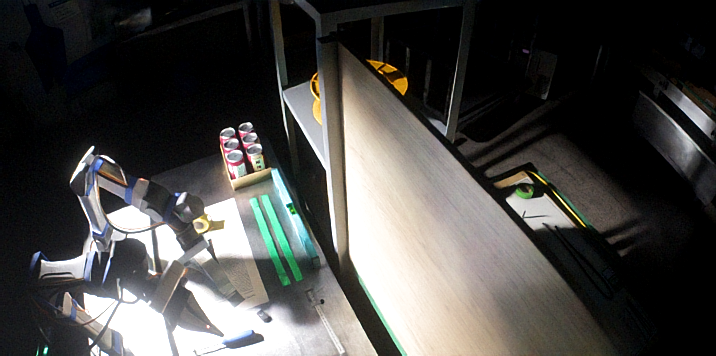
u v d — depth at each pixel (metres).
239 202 1.258
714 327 1.482
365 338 0.937
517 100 2.896
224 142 1.296
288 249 1.124
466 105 2.496
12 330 1.391
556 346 0.339
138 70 3.056
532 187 1.208
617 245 2.023
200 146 2.618
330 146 0.780
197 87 3.105
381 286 0.862
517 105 3.045
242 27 3.431
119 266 0.510
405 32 4.001
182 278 0.573
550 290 0.332
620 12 5.852
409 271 0.666
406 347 0.840
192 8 2.593
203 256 1.096
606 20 4.054
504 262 0.393
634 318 0.855
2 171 2.399
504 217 0.372
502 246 0.389
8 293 1.548
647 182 2.423
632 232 2.089
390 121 0.547
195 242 0.870
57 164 2.475
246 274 1.061
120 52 2.332
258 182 1.321
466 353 0.548
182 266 0.540
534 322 0.368
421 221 0.557
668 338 0.791
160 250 1.099
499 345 0.449
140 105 3.039
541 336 0.361
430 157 0.474
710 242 1.954
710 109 1.860
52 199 2.178
